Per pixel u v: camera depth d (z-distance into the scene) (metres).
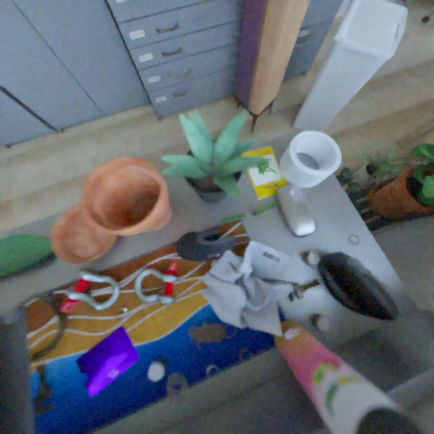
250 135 1.317
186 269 0.296
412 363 0.198
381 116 1.358
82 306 0.281
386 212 0.512
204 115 1.369
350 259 0.242
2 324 0.276
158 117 1.318
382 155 1.266
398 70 1.484
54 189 1.207
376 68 0.813
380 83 1.447
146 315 0.277
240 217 0.313
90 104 1.210
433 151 0.358
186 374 0.256
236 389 0.253
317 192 0.333
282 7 0.665
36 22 0.804
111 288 0.288
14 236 0.292
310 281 0.291
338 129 1.328
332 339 0.269
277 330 0.235
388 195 0.474
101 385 0.253
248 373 0.258
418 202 0.437
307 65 1.368
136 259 0.300
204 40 0.960
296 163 0.292
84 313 0.279
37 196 1.194
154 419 0.244
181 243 0.296
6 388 0.254
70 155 1.279
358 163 1.250
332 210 0.324
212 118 1.361
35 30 0.824
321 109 1.101
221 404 0.247
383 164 0.770
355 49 0.779
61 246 0.295
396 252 0.633
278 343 0.243
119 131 1.333
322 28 1.142
